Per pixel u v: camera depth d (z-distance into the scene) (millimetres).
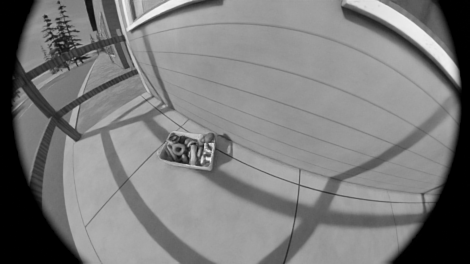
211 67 483
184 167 638
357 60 187
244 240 301
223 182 587
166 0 371
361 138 287
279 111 446
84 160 373
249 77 419
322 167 525
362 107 237
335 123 332
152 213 339
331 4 151
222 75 481
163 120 986
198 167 569
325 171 534
